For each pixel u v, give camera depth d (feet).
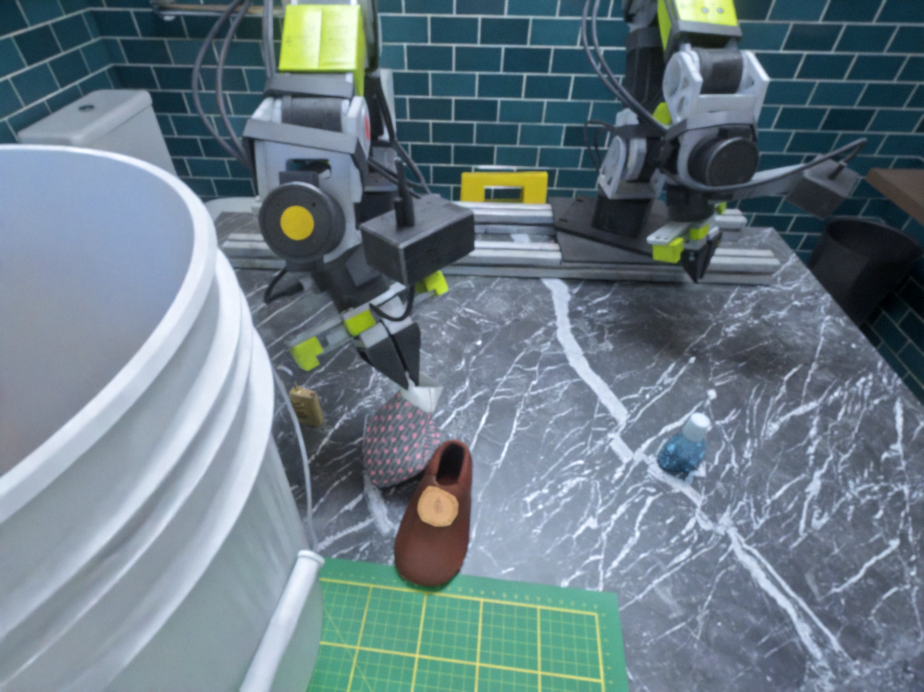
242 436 0.768
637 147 2.263
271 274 2.625
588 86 5.136
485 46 4.939
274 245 1.189
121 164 0.869
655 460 1.802
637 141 2.260
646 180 2.384
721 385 2.072
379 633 1.375
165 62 5.188
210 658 0.780
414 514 1.534
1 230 0.998
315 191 1.161
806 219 6.023
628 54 2.251
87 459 0.468
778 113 5.225
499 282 2.588
